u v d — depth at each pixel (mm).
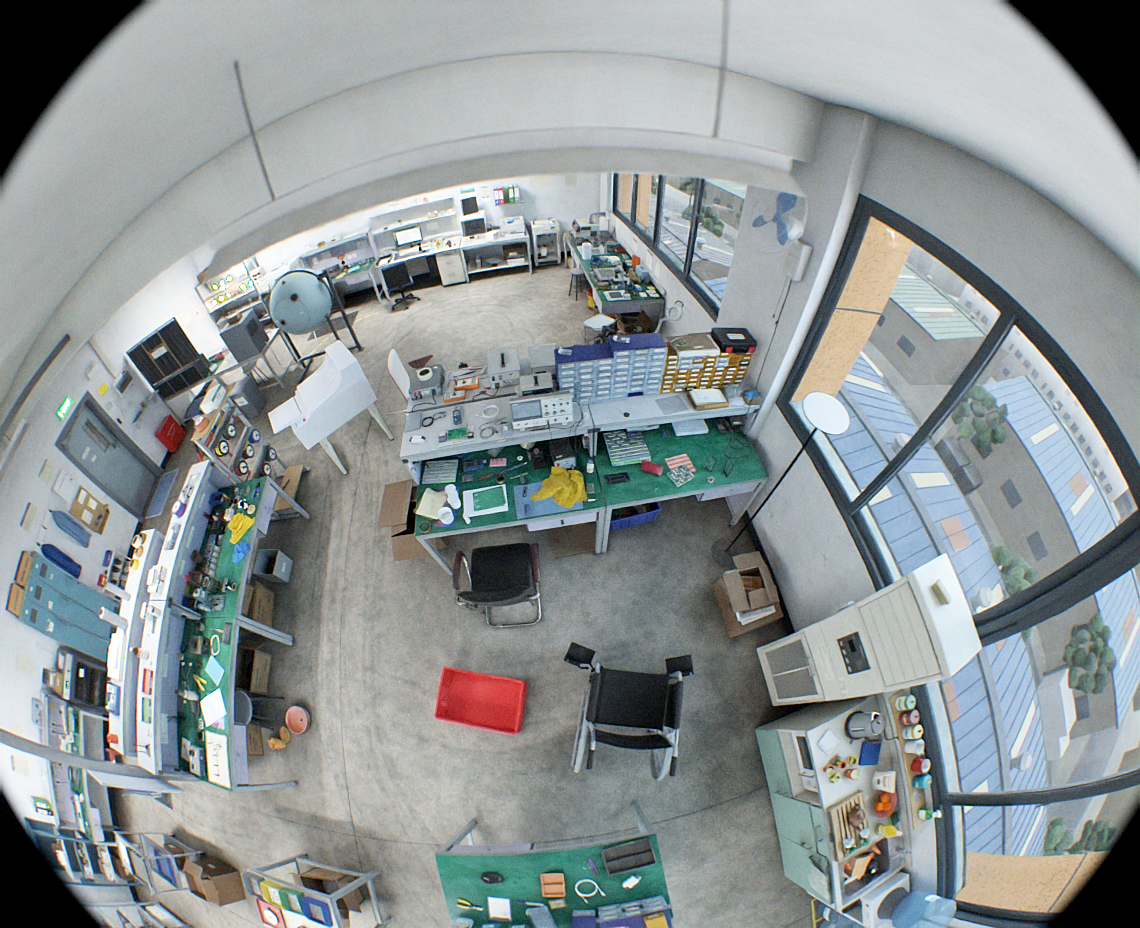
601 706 1964
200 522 2263
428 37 427
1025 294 517
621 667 2534
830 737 1438
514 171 461
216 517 2346
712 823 1794
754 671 2442
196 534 2188
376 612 2764
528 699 2409
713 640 2611
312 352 5084
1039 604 594
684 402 2457
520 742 2224
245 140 684
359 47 350
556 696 2422
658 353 2197
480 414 2428
